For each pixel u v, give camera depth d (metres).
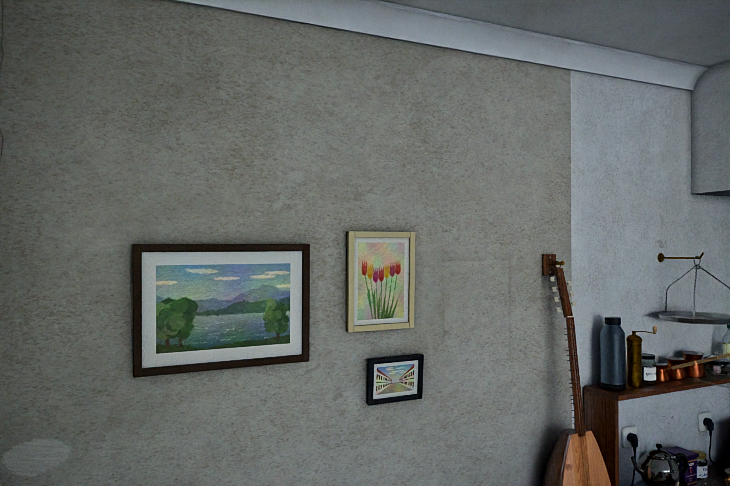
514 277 2.060
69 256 1.451
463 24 1.889
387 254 1.819
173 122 1.559
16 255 1.401
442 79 1.930
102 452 1.482
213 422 1.603
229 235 1.623
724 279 2.569
